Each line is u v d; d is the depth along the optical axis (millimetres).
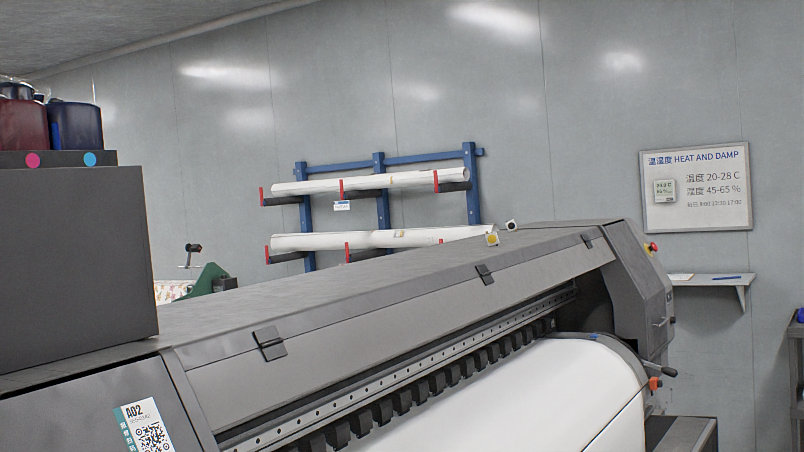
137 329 1055
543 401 1953
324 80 4780
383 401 1763
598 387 2184
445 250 2130
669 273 3737
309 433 1569
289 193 4799
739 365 3595
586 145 3904
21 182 916
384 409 1751
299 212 4914
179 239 5665
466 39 4215
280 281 1694
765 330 3516
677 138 3652
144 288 1069
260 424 1421
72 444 829
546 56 3972
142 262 1067
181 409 961
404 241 4338
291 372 1155
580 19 3853
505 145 4151
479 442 1664
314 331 1242
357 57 4626
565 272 2153
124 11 4742
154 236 5819
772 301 3488
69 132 1044
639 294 2513
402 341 1407
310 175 4917
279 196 4869
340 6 4657
